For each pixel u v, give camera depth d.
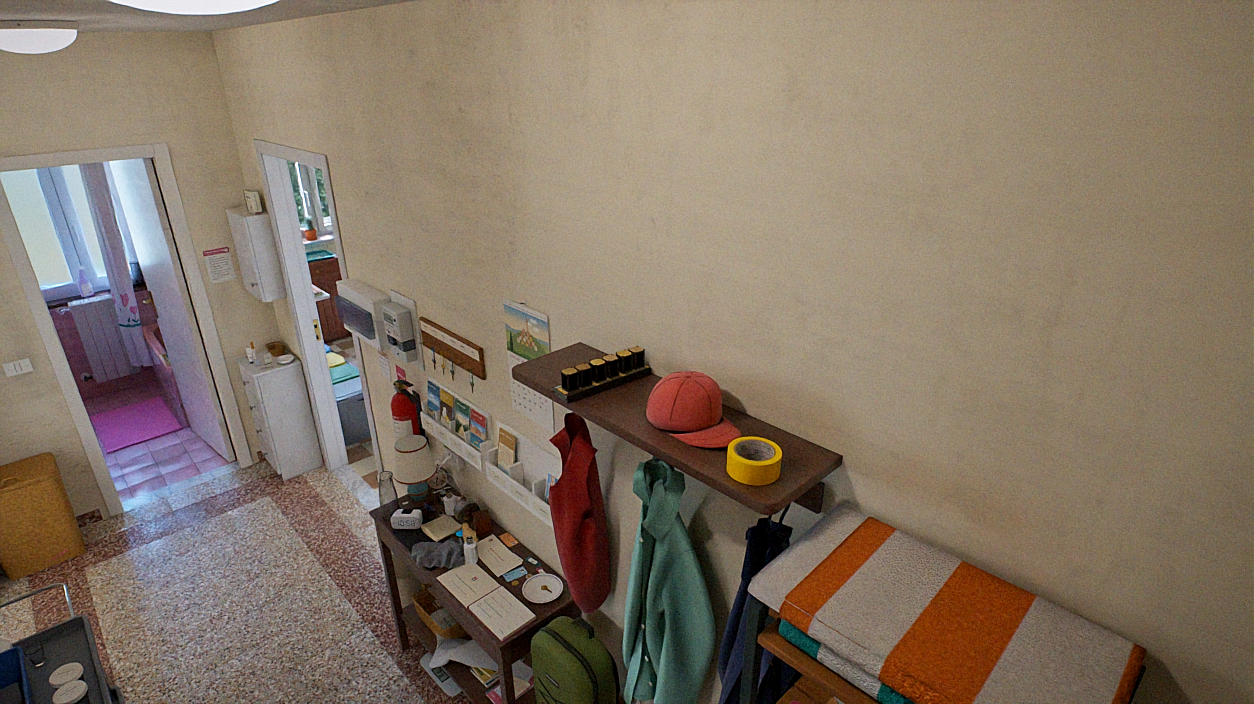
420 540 2.686
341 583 3.587
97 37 3.449
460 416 2.697
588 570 2.086
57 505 3.654
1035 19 0.946
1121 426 1.012
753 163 1.367
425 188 2.426
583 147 1.734
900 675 1.031
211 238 4.087
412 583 3.247
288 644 3.212
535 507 2.332
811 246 1.323
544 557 2.567
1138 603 1.064
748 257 1.445
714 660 1.952
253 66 3.420
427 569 2.535
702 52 1.381
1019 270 1.057
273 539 3.924
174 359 4.762
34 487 3.553
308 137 3.131
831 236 1.285
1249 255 0.849
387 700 2.925
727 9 1.309
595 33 1.588
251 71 3.464
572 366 1.830
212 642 3.226
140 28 3.239
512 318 2.226
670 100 1.479
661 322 1.706
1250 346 0.873
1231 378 0.897
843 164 1.225
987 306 1.109
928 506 1.295
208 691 2.971
